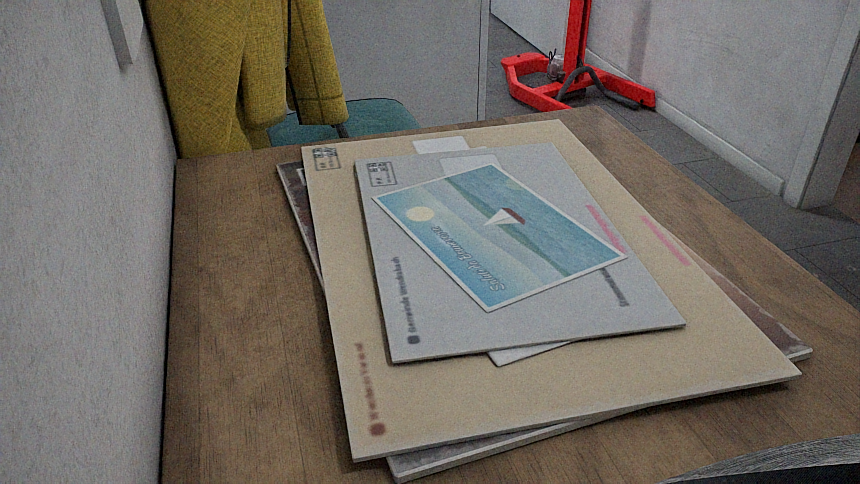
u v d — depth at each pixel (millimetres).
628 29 3120
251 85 609
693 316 382
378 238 442
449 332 366
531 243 433
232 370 366
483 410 327
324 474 311
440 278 406
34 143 221
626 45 3156
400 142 570
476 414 325
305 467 314
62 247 231
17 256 190
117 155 348
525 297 389
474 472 311
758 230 2201
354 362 355
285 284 428
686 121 2796
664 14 2844
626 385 339
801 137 2246
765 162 2420
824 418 336
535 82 3195
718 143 2627
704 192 518
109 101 351
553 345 361
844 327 390
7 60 209
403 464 306
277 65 619
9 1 221
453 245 432
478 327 369
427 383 342
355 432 317
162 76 576
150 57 542
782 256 448
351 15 1402
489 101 3108
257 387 356
